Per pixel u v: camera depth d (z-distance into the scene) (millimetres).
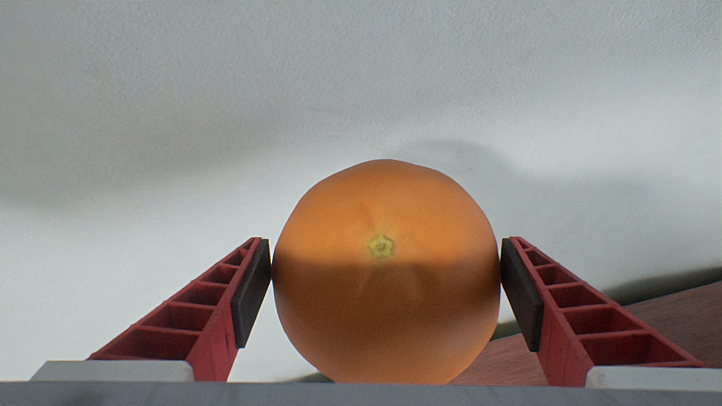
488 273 125
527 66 177
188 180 185
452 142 205
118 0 122
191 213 202
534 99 194
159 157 171
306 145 184
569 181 259
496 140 211
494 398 62
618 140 236
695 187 305
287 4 134
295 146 183
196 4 128
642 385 78
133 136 160
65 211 183
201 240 221
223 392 64
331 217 123
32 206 176
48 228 189
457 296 117
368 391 64
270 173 193
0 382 68
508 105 193
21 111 142
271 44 143
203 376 95
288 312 125
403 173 129
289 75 154
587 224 313
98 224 194
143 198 187
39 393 65
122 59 136
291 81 157
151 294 252
